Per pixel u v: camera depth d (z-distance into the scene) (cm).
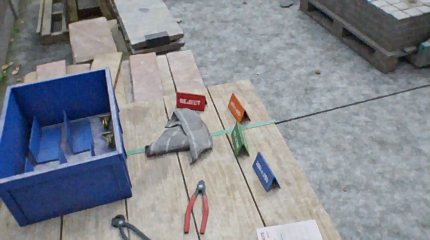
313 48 300.6
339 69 276.9
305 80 268.5
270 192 100.3
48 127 123.4
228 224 93.5
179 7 369.2
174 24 254.6
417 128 226.6
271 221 93.6
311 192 99.7
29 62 304.0
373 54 286.3
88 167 89.4
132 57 214.0
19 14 373.7
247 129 119.3
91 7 361.6
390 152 213.0
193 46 311.4
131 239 91.6
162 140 112.6
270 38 315.6
